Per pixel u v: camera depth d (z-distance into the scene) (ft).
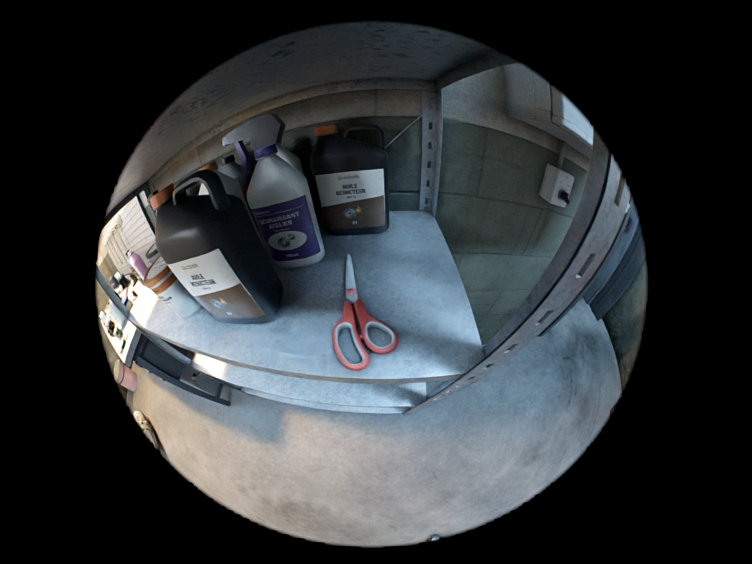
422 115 0.924
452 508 1.292
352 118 0.982
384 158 0.925
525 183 1.192
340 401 1.679
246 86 0.388
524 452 1.789
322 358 0.723
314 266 1.112
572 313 3.781
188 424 2.237
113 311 0.915
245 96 0.517
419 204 1.499
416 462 2.218
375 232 1.291
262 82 0.420
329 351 0.744
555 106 0.298
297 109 0.890
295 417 2.902
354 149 0.870
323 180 0.998
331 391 1.756
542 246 1.680
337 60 0.382
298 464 2.191
